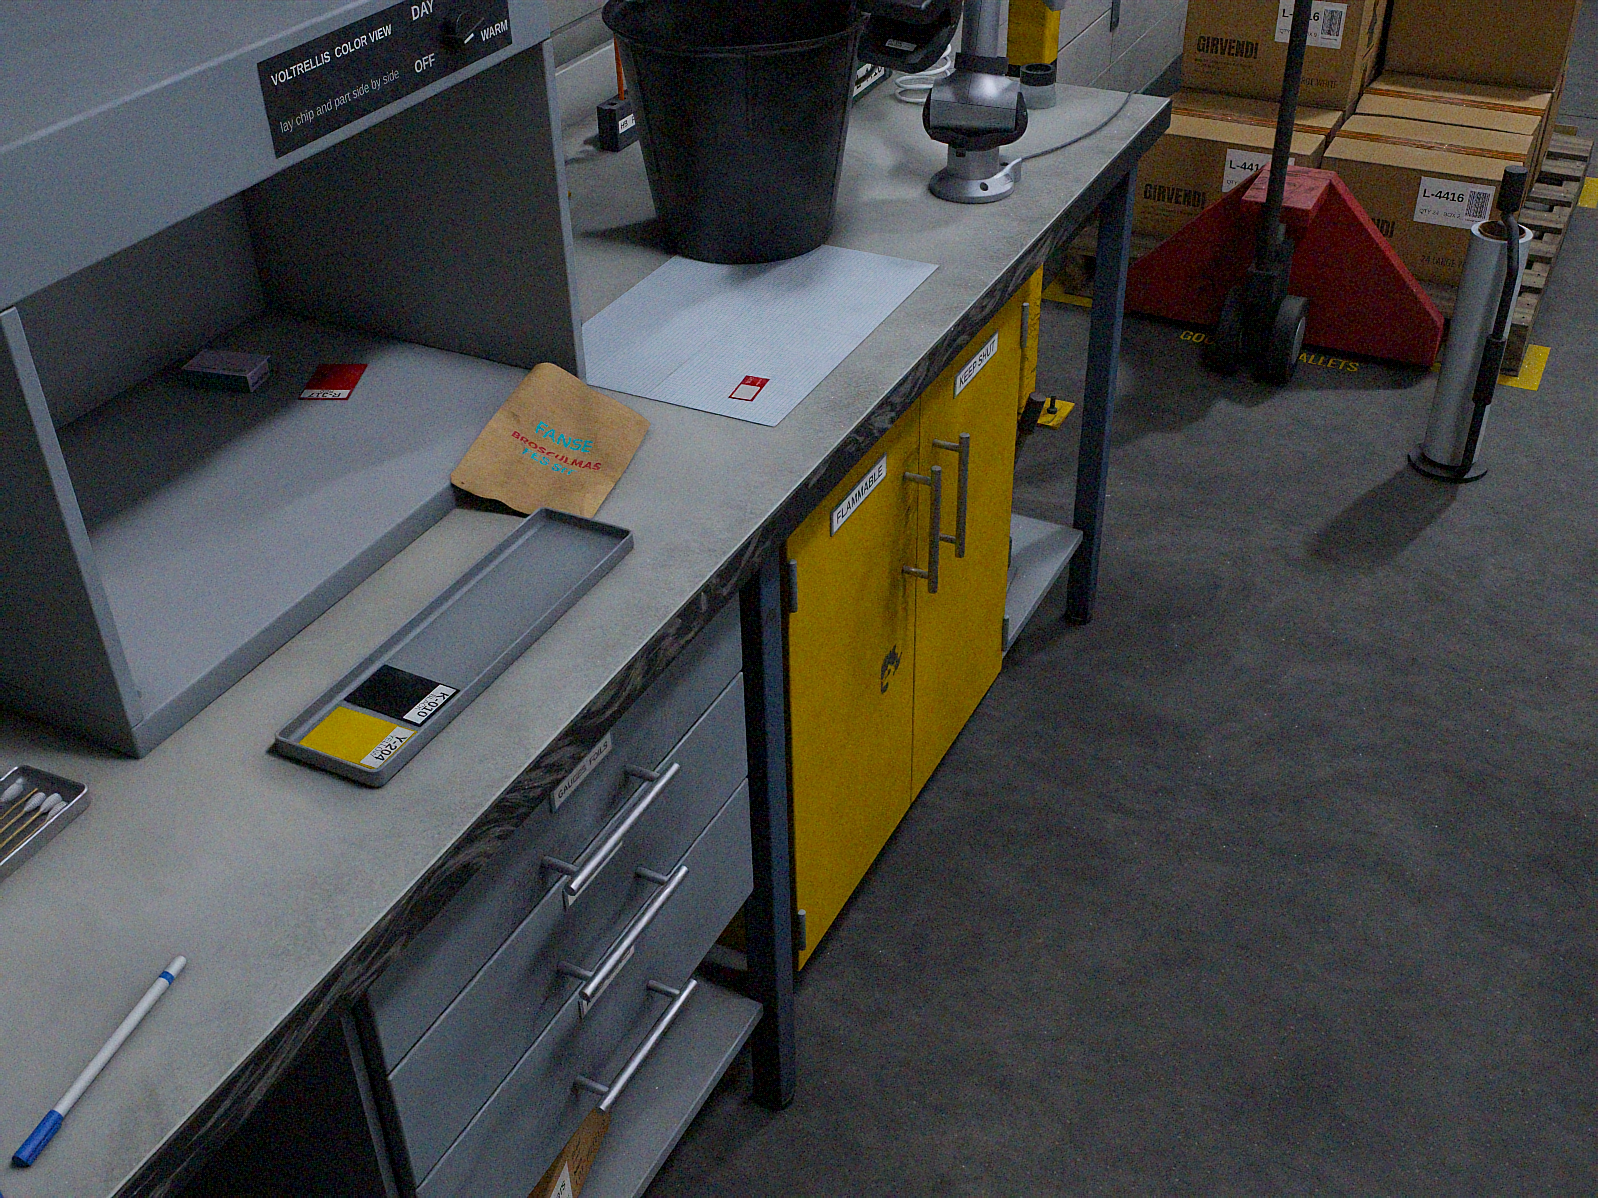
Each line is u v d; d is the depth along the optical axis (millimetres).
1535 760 2594
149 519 1490
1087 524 2793
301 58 1234
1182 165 3830
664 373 1758
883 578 1940
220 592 1394
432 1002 1282
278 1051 1058
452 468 1551
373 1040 1233
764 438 1645
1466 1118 2058
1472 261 3055
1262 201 3396
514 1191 1486
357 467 1556
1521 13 3925
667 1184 2005
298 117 1246
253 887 1154
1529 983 2230
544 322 1665
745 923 1919
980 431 2125
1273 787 2556
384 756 1256
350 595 1440
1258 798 2537
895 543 1947
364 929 1120
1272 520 3165
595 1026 1551
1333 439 3407
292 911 1135
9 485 1151
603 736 1419
